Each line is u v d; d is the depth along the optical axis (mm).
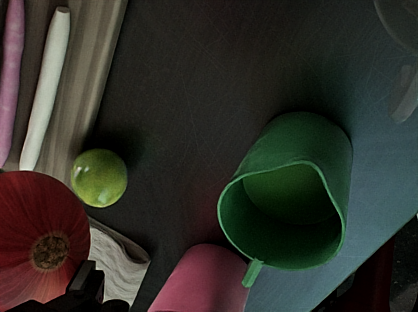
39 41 415
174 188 485
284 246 375
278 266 359
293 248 372
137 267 540
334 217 371
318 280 488
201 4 369
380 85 357
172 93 423
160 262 557
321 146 345
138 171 488
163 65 410
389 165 391
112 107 454
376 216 422
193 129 436
